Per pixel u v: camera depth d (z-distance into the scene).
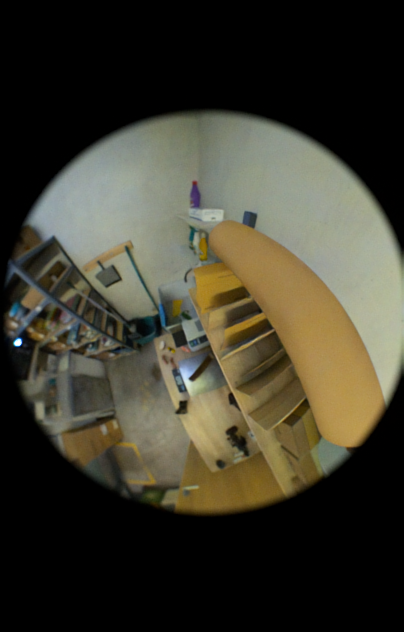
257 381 0.265
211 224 0.350
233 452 0.338
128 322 1.388
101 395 0.820
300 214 0.136
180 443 0.777
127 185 0.260
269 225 0.253
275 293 0.150
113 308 1.126
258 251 0.166
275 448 0.138
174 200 0.520
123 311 1.278
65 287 0.482
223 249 0.244
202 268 0.354
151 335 1.453
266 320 0.357
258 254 0.167
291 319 0.129
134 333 1.282
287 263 0.132
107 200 0.269
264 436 0.184
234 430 0.455
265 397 0.283
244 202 0.277
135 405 1.062
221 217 0.397
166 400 1.202
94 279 0.693
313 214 0.105
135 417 0.933
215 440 0.419
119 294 1.035
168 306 1.457
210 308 0.465
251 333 0.381
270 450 0.137
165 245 0.863
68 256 0.342
